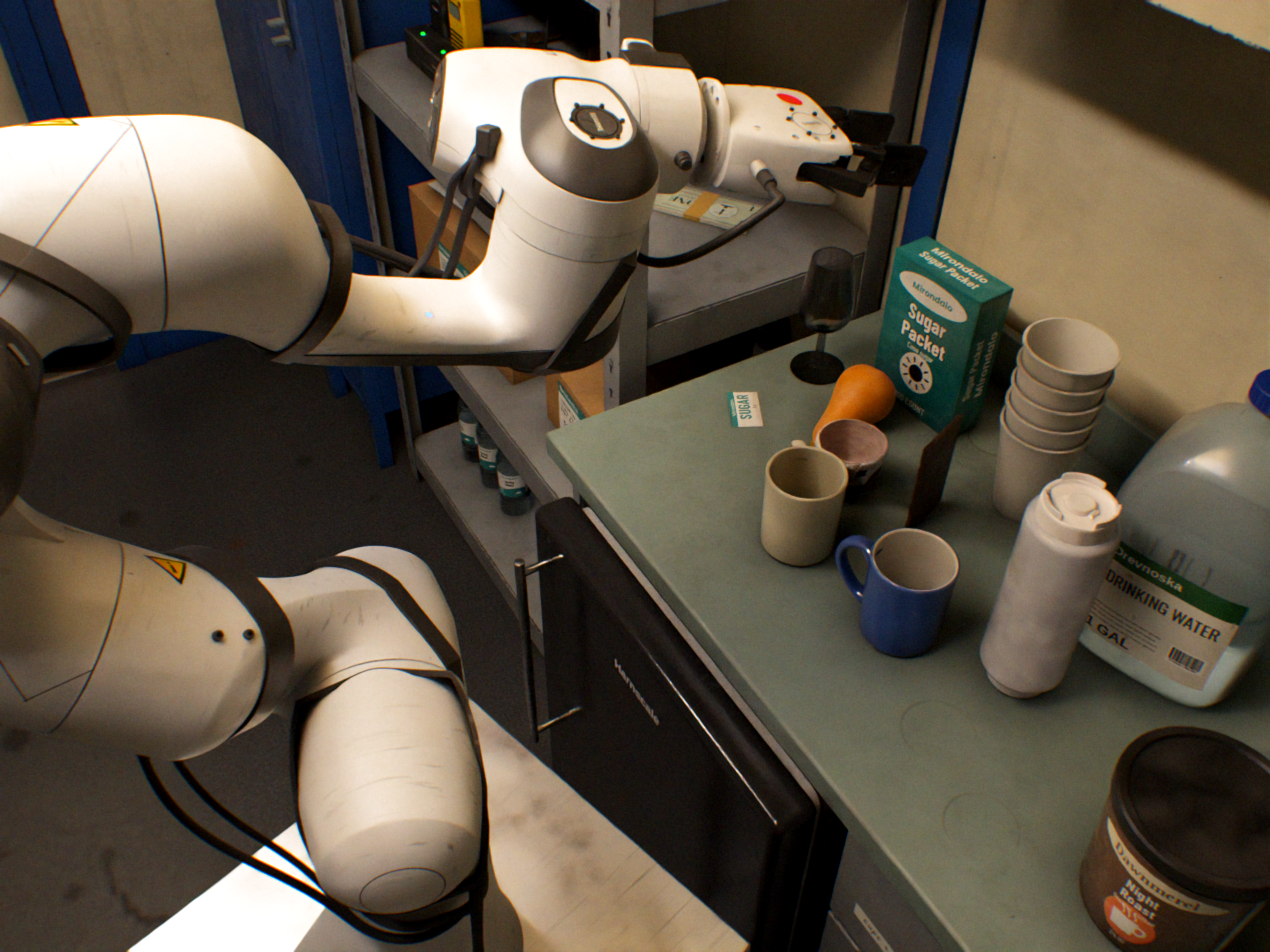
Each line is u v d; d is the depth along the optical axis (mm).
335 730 687
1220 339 1124
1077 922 899
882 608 1051
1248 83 1010
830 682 1064
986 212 1337
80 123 569
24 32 2270
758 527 1208
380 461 2544
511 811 1076
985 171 1317
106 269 558
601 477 1262
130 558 632
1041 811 969
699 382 1385
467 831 671
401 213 2202
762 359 1419
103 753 2023
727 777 1065
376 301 714
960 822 961
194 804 1952
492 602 2284
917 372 1308
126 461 2573
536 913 1004
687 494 1244
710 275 1445
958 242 1395
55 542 607
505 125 713
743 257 1476
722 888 1184
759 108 829
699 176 838
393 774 662
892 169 866
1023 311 1340
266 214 592
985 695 1055
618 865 1038
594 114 705
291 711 742
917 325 1278
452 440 2484
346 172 2093
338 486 2521
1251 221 1053
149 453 2593
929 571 1094
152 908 1818
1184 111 1073
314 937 897
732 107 818
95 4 2319
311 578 731
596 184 684
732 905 1175
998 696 1054
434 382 2489
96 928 1793
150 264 566
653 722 1193
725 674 1102
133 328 595
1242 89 1017
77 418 2678
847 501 1238
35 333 556
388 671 712
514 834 1059
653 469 1272
